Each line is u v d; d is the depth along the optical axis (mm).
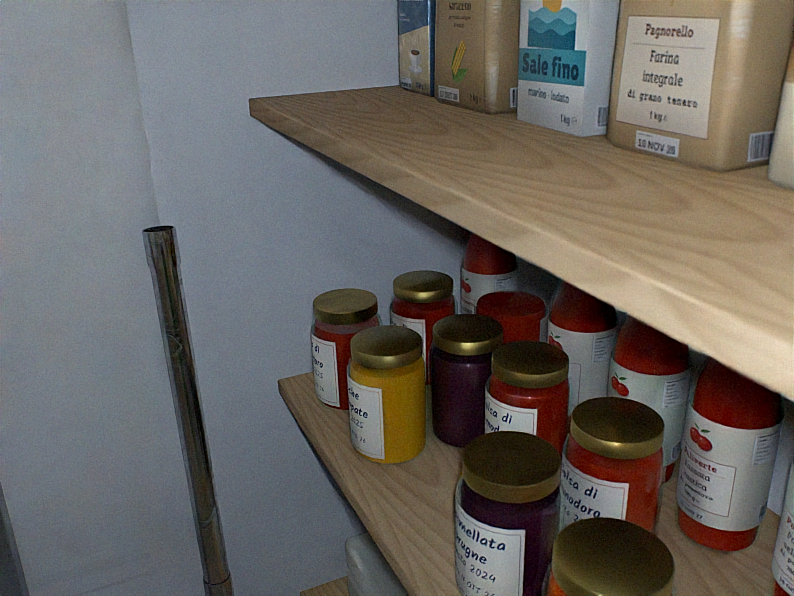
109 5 766
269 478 1040
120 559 986
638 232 360
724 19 434
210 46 819
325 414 905
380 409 773
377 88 896
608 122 541
